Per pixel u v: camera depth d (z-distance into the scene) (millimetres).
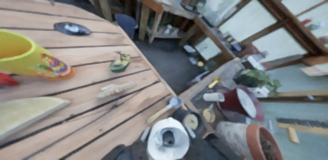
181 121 223
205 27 1251
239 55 1228
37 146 146
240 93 447
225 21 1376
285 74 941
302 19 922
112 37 324
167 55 1606
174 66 1552
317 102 481
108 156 68
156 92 308
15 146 136
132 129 222
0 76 151
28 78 175
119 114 223
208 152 79
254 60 949
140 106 259
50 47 217
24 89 167
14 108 138
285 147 365
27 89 168
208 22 1206
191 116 252
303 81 706
